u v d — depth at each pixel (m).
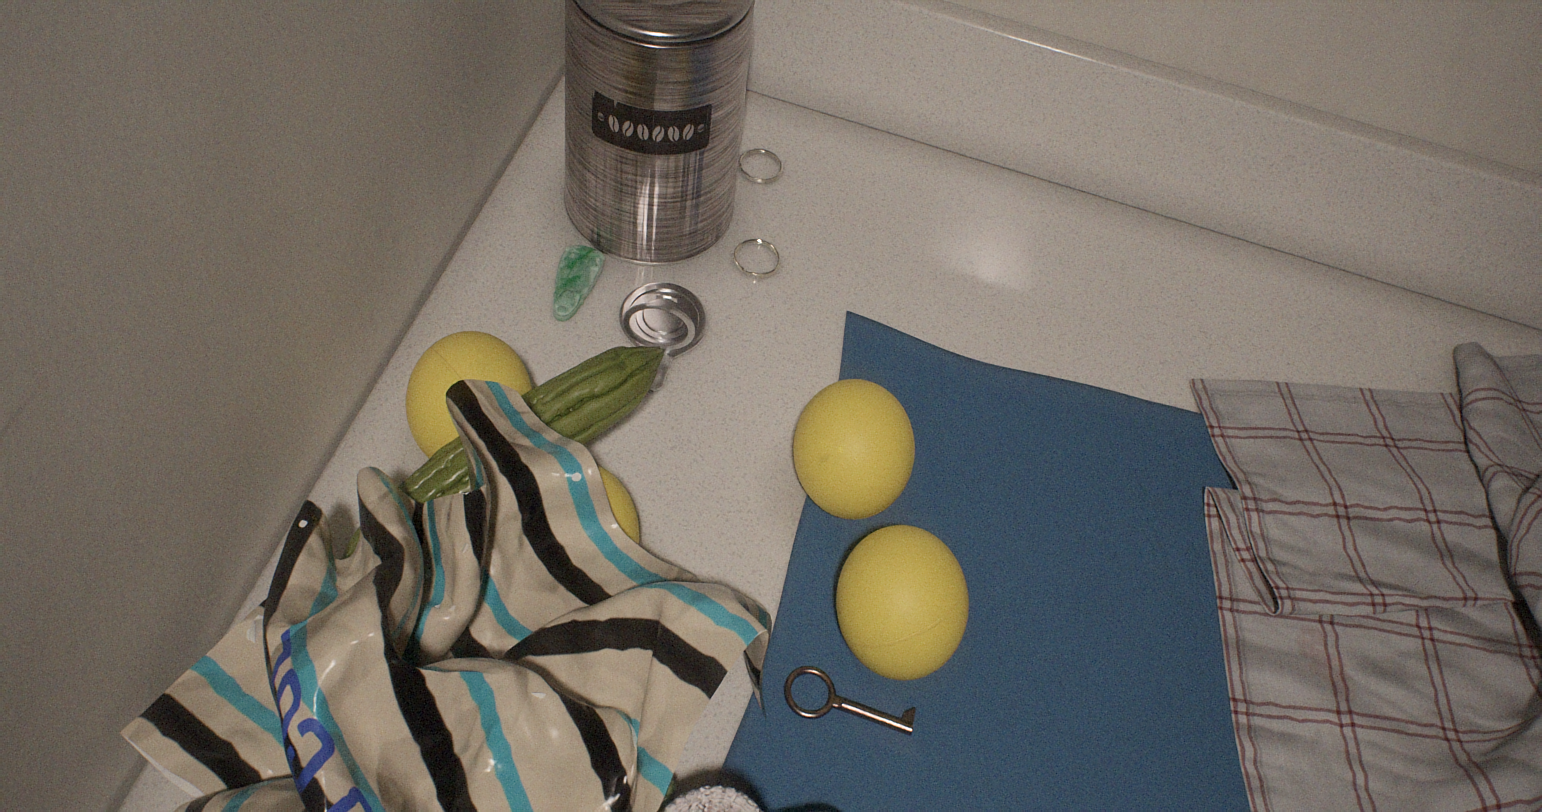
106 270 0.473
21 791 0.498
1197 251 0.885
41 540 0.473
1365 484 0.759
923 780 0.617
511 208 0.826
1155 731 0.649
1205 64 0.848
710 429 0.734
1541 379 0.847
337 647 0.495
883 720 0.628
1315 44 0.820
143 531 0.538
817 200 0.868
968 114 0.894
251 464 0.615
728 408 0.746
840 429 0.662
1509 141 0.824
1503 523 0.738
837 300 0.811
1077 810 0.618
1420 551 0.737
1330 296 0.873
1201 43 0.840
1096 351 0.812
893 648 0.609
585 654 0.587
